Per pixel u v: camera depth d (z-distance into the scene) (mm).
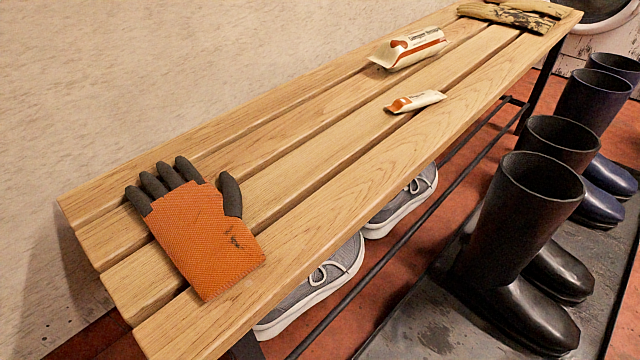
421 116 583
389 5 918
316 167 493
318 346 731
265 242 398
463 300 789
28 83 424
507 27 894
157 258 385
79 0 423
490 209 602
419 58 707
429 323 752
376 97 665
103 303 683
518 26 899
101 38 463
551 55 1042
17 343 578
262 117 596
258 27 647
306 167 494
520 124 1231
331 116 591
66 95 464
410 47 674
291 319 614
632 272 828
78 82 468
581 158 587
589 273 756
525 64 725
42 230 525
